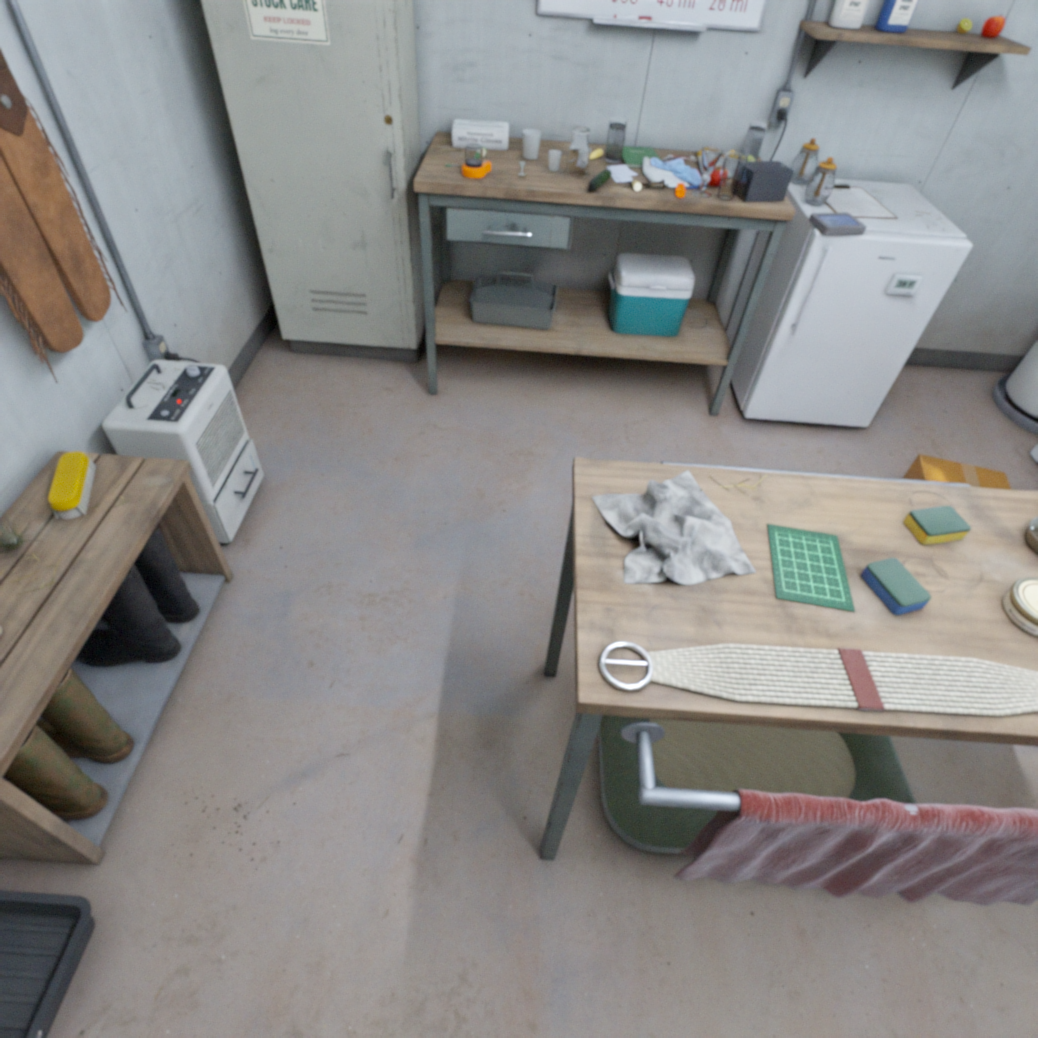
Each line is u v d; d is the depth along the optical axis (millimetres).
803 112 2442
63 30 1636
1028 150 2496
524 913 1444
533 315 2659
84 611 1359
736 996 1359
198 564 1976
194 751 1658
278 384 2799
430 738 1718
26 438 1614
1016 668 1001
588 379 2961
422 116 2517
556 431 2677
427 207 2226
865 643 1030
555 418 2739
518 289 2703
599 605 1053
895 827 907
